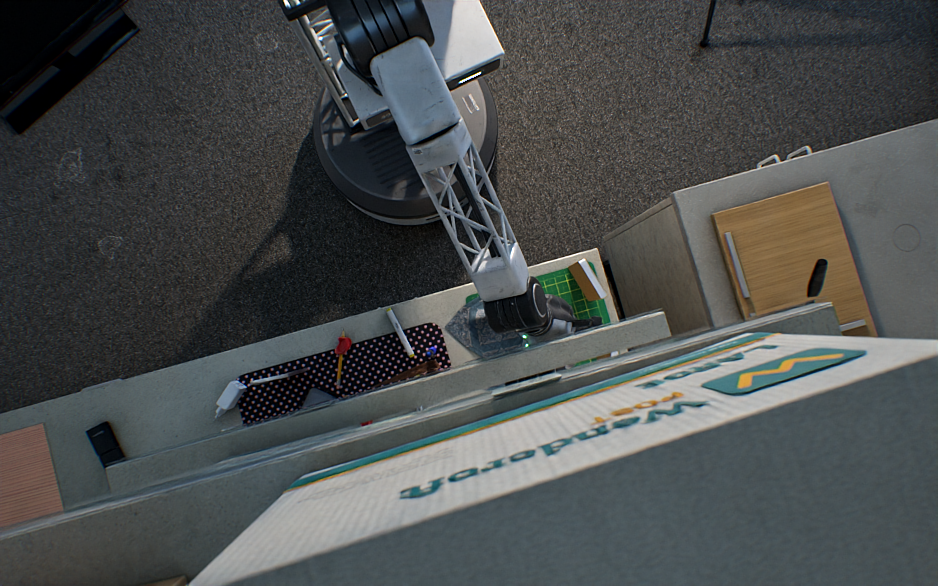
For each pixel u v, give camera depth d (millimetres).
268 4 2358
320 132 2024
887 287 1438
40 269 2295
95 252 2300
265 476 532
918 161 1456
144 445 1411
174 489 532
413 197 2011
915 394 299
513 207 2315
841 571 294
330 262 2301
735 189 1451
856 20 2362
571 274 1435
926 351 309
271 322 2287
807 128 2337
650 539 295
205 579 308
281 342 1426
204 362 1423
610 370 538
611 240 2098
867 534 295
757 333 516
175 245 2302
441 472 379
